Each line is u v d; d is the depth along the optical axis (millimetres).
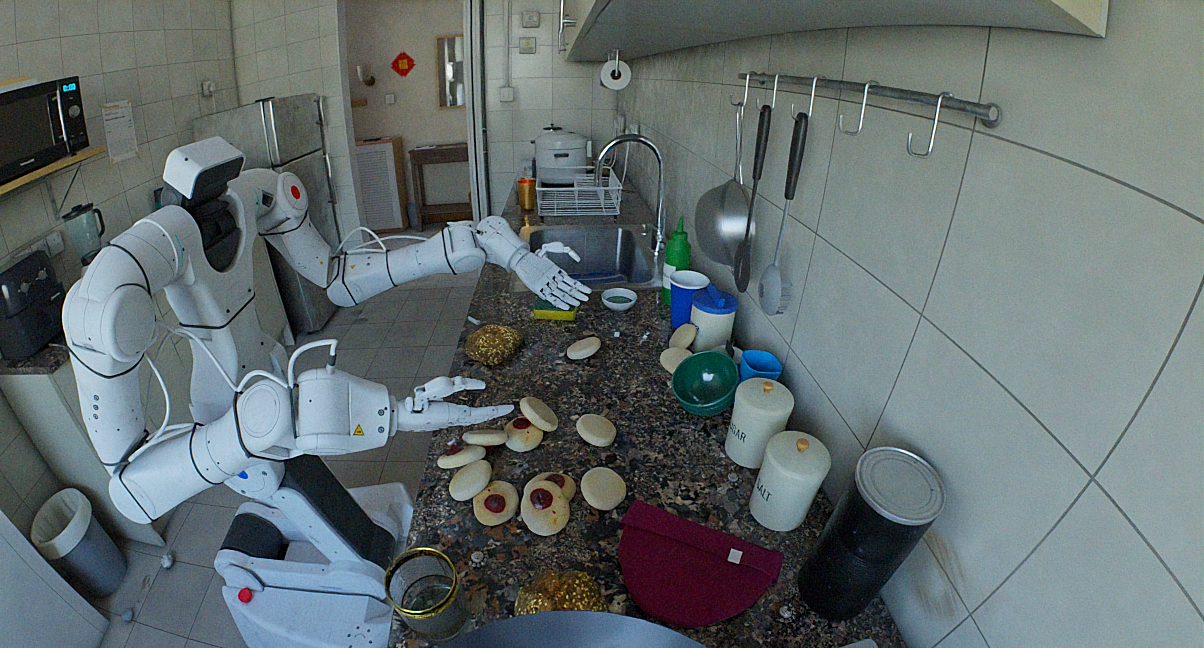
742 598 469
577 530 572
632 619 337
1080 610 211
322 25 2086
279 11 1960
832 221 599
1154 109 152
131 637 820
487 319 1029
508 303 1098
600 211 1787
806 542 556
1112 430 212
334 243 2711
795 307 725
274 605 816
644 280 1368
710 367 811
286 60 2141
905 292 460
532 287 987
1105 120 194
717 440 727
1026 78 257
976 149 332
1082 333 242
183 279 476
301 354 2365
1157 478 169
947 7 264
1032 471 286
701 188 1179
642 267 1400
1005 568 300
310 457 827
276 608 811
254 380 665
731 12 519
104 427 351
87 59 918
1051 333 272
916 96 355
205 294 516
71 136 771
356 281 922
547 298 986
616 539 562
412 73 3649
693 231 1275
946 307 397
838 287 598
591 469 630
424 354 2436
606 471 633
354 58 3453
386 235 4133
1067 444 253
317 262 849
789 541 559
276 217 720
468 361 885
